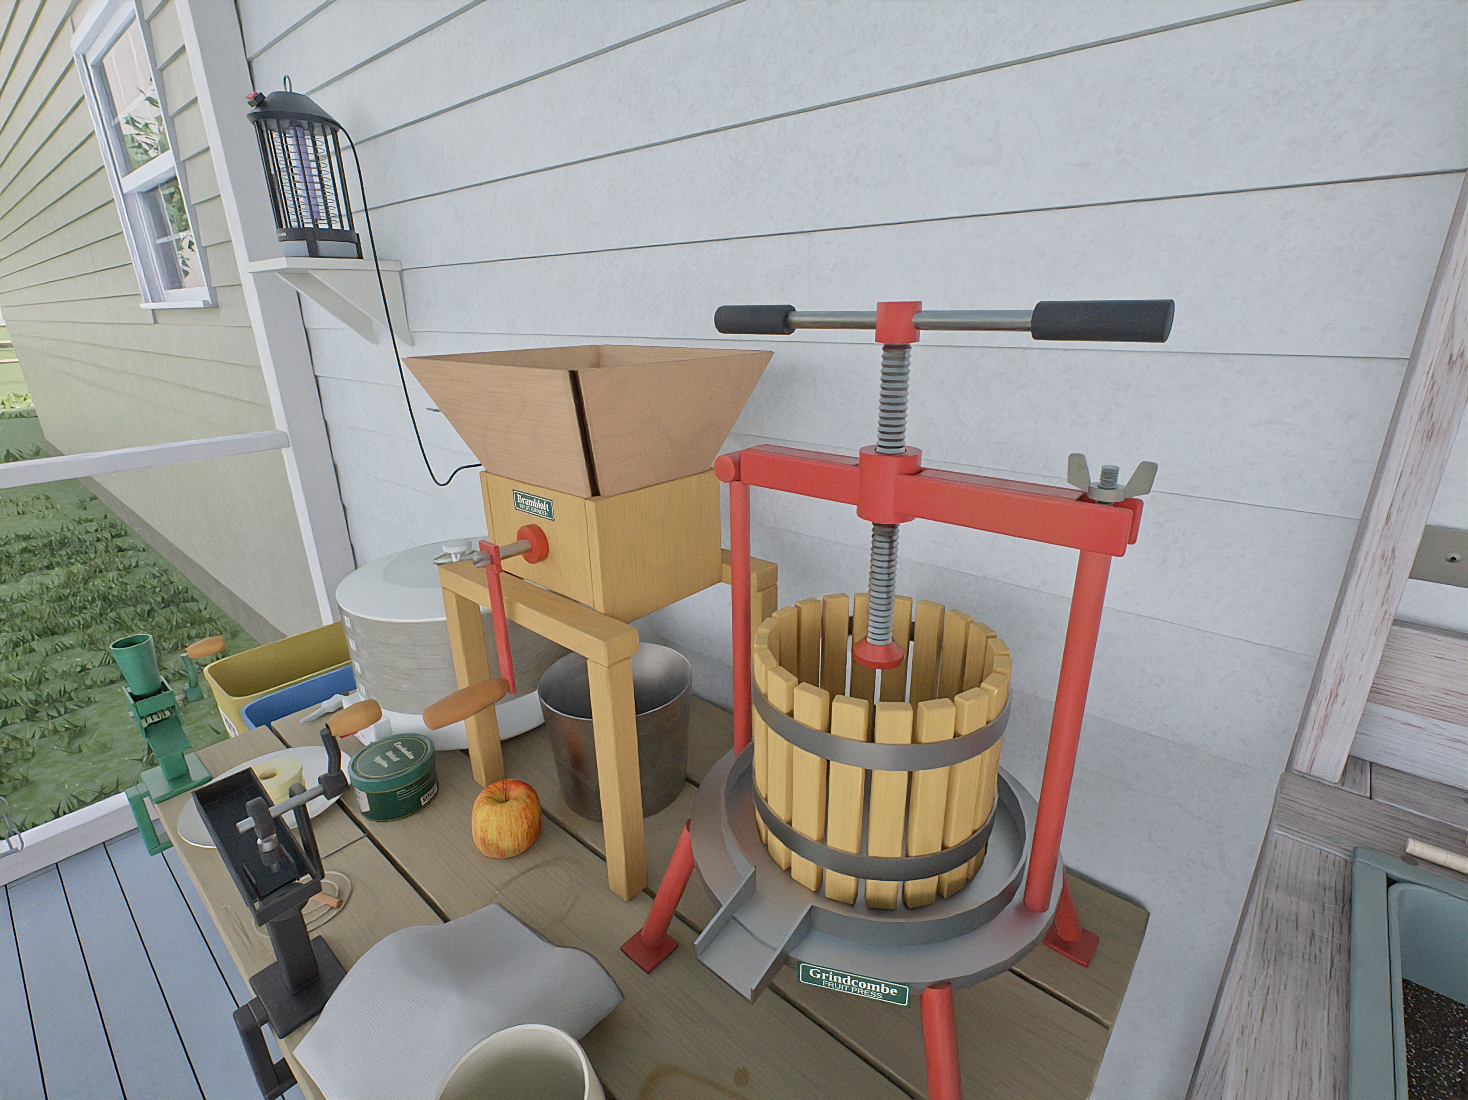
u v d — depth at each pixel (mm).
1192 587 590
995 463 670
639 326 944
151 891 1497
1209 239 524
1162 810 656
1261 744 586
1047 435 635
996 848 558
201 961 1334
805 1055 552
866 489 485
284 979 600
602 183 927
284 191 1259
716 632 1011
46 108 3016
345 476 1830
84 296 3555
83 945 1371
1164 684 626
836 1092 526
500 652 696
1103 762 684
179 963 1331
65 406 5278
